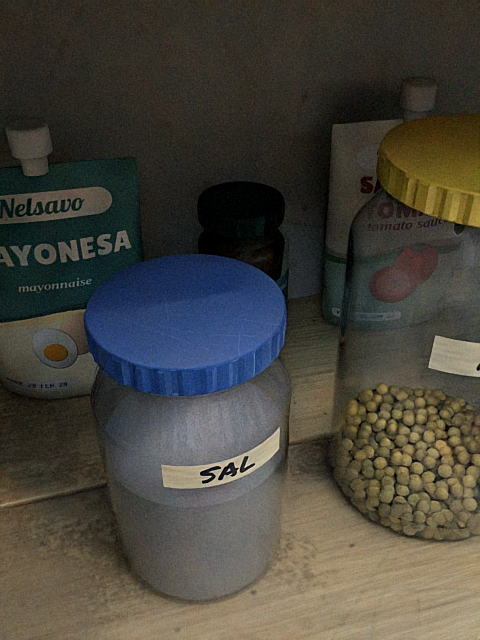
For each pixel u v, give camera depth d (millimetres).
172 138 467
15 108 426
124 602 343
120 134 455
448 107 516
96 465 421
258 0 429
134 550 333
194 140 473
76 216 409
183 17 422
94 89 433
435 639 326
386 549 368
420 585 350
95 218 412
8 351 446
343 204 479
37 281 418
